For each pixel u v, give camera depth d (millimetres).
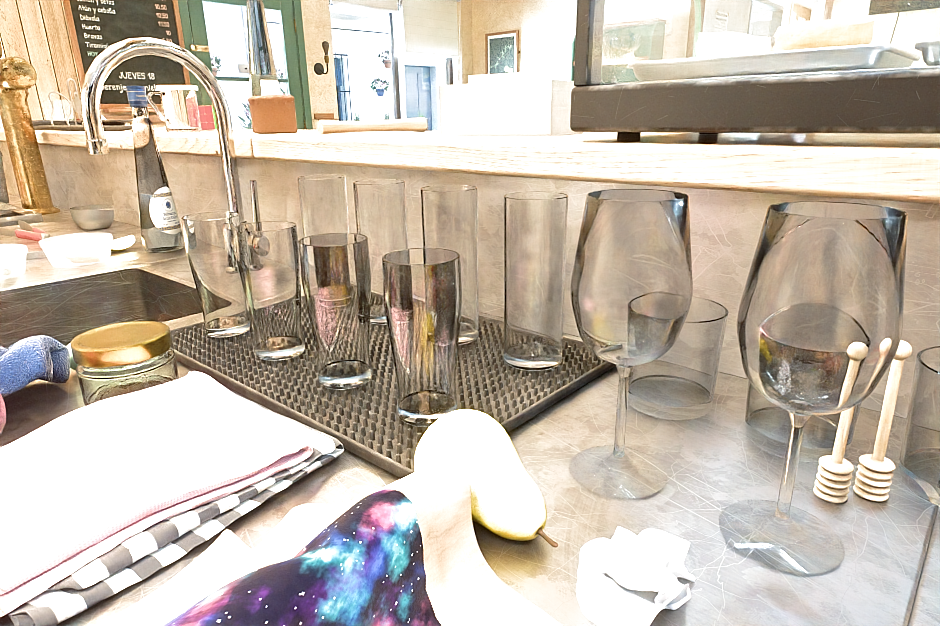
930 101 448
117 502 389
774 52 549
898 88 458
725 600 330
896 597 331
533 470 452
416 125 1071
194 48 4573
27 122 1654
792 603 328
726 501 413
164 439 468
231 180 1003
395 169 854
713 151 551
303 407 547
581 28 613
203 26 4622
